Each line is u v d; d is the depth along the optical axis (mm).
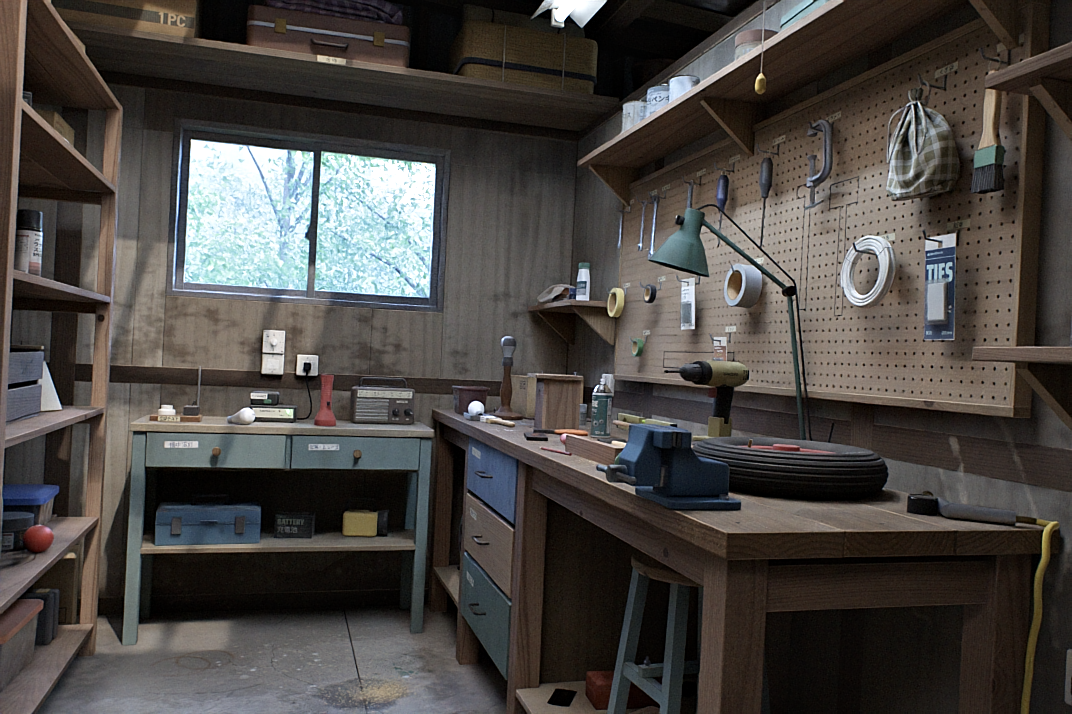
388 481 3627
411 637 3246
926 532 1311
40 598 2659
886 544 1291
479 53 3279
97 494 2892
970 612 1431
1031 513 1439
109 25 2906
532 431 2746
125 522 3346
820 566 1308
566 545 2395
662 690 1787
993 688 1383
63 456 3280
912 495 1488
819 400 2023
